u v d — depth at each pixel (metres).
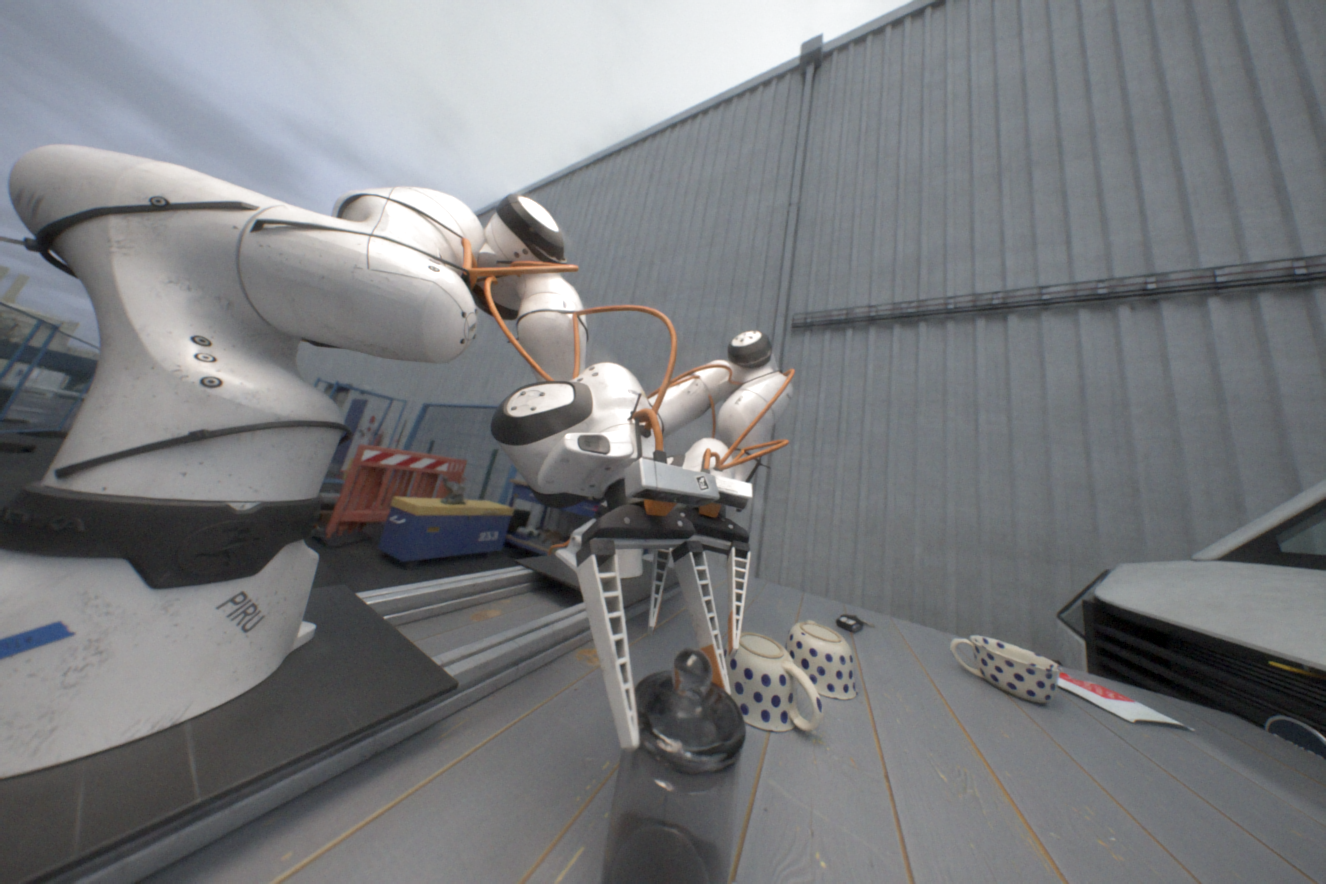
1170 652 0.773
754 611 0.678
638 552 0.655
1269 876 0.256
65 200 0.184
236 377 0.207
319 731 0.196
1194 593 0.836
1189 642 0.838
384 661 0.268
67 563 0.166
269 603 0.230
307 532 0.251
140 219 0.192
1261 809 0.333
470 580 0.487
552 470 0.255
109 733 0.167
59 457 0.176
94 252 0.185
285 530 0.229
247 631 0.216
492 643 0.332
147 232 0.192
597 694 0.335
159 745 0.172
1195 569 1.026
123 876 0.146
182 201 0.199
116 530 0.172
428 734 0.254
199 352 0.200
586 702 0.320
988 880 0.216
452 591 0.455
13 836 0.129
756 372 0.646
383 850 0.177
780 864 0.204
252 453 0.210
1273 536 1.084
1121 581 1.023
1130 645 0.934
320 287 0.225
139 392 0.183
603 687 0.348
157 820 0.142
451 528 2.796
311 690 0.225
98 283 0.186
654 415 0.279
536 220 0.462
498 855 0.184
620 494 0.271
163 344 0.190
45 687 0.157
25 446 4.272
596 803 0.223
